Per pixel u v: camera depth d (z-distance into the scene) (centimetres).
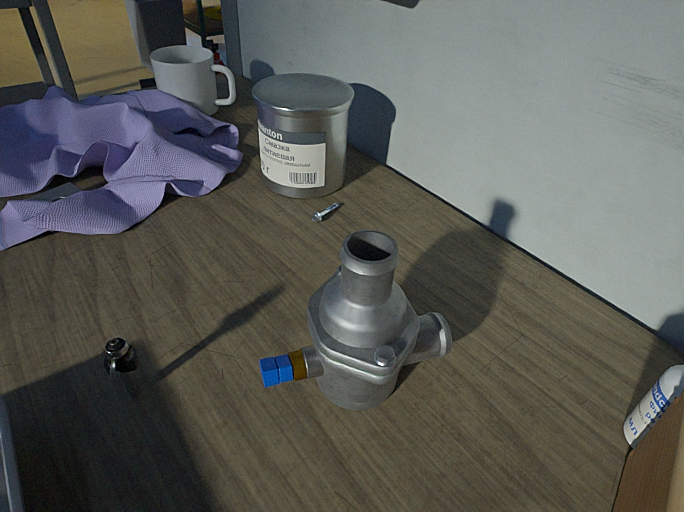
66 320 37.2
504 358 36.5
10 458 25.1
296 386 33.6
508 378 35.1
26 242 44.4
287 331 37.5
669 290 38.4
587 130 38.9
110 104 56.2
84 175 54.1
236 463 29.0
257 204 51.4
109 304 38.8
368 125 61.4
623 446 31.3
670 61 32.6
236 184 54.3
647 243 38.4
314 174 50.6
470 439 31.1
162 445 29.7
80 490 27.3
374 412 32.3
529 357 36.8
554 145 41.8
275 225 48.5
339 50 60.5
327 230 48.3
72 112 55.4
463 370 35.4
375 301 27.3
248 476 28.5
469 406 33.1
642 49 33.7
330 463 29.4
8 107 62.0
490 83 44.6
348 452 30.0
